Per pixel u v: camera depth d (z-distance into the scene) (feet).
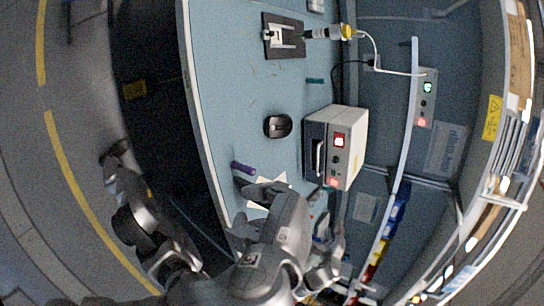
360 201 3.329
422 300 3.581
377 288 3.790
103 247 2.321
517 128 0.843
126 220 1.026
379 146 2.754
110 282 2.334
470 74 1.472
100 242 2.278
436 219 2.395
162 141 3.232
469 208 1.398
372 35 2.181
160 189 3.335
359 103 2.721
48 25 0.915
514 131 0.877
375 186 3.029
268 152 1.717
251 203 1.664
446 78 1.741
